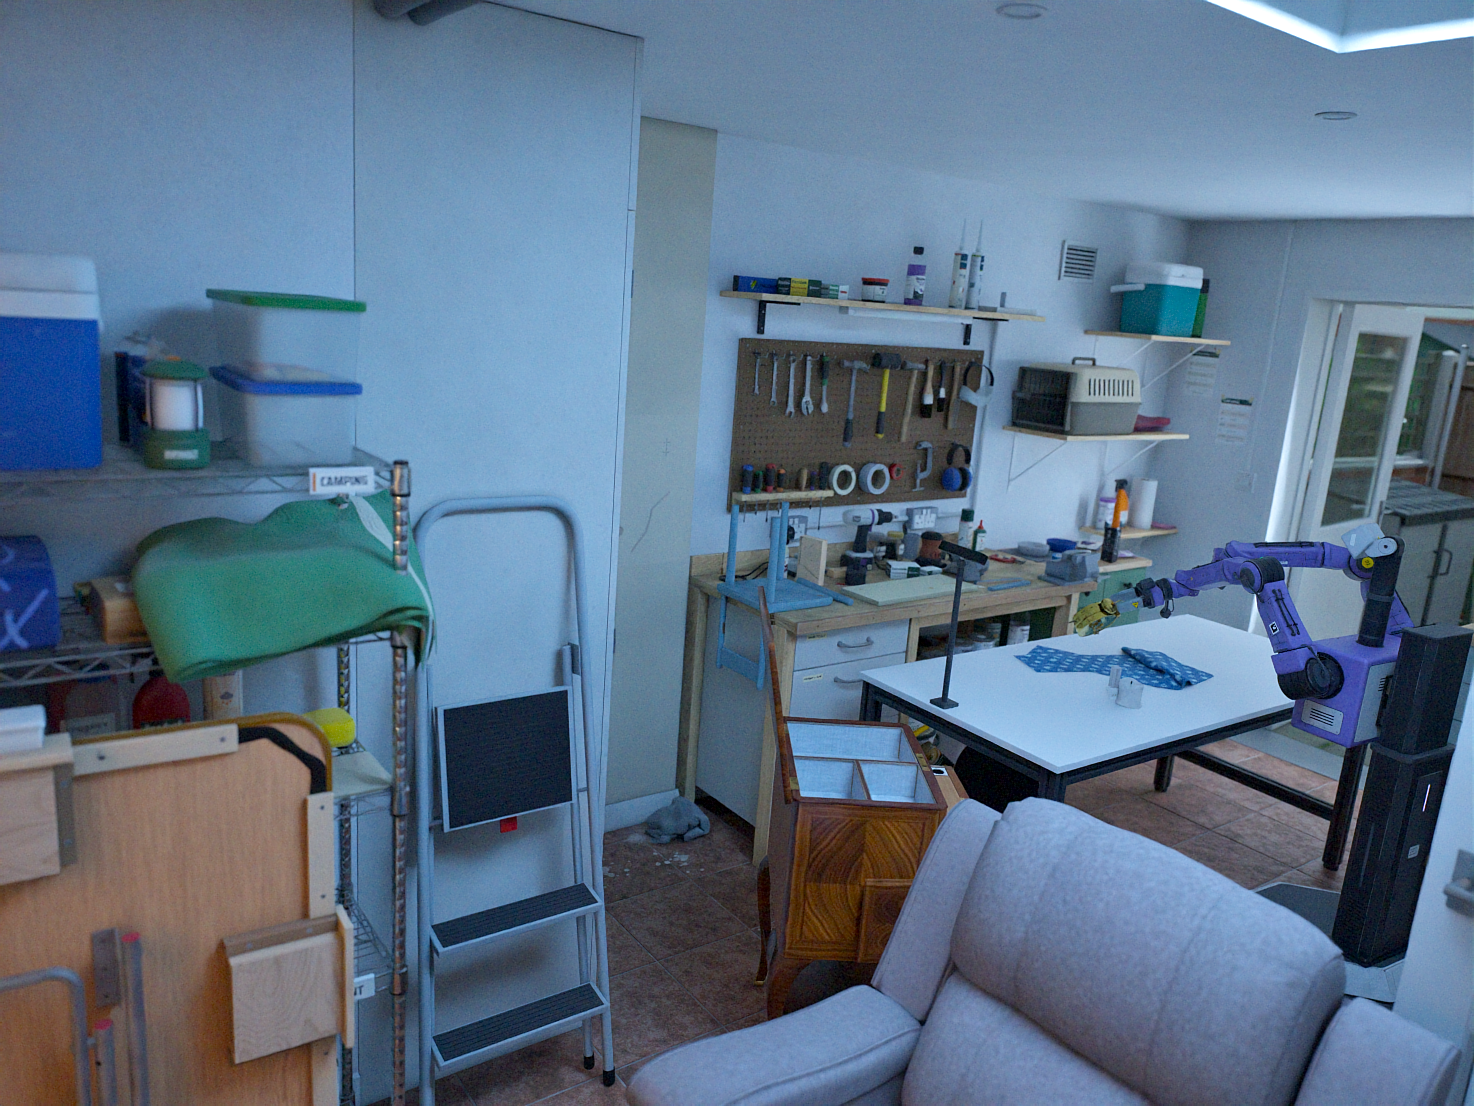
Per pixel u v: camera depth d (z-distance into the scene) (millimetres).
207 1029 1734
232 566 1688
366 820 2302
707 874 3563
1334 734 2853
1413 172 3218
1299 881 3816
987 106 2720
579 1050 2692
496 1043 2350
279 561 1726
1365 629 2906
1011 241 4405
